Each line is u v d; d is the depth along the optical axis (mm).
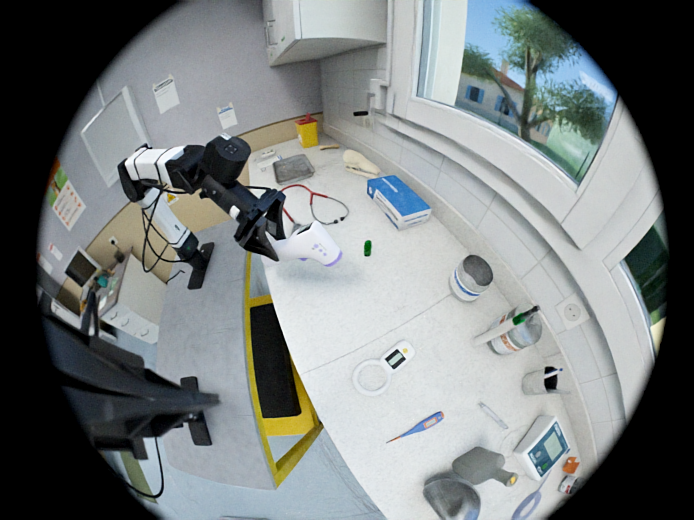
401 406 315
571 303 231
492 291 454
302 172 802
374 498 186
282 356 894
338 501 568
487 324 402
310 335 407
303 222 609
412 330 410
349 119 825
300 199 683
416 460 238
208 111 666
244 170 1133
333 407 318
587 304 186
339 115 891
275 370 849
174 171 186
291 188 731
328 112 988
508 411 264
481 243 469
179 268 542
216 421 282
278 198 290
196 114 631
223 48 384
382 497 187
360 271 501
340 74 651
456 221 532
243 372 368
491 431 246
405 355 357
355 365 370
